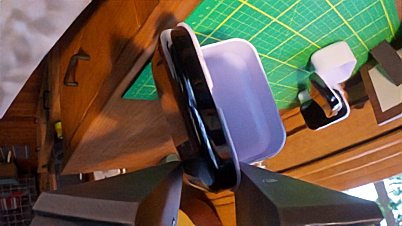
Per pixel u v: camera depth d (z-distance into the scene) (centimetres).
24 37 22.8
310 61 34.3
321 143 54.9
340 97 39.7
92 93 40.8
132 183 7.0
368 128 46.4
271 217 5.2
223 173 10.3
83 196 5.1
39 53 25.9
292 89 44.6
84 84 45.3
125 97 29.8
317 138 55.7
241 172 10.5
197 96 10.4
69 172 60.8
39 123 164.3
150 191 6.1
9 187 287.2
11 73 27.2
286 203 5.0
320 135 55.1
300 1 20.6
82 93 46.4
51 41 24.9
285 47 28.4
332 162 51.0
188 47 10.7
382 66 34.7
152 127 44.4
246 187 9.0
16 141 242.5
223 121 10.3
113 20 33.8
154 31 20.9
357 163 49.6
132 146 52.9
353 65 30.6
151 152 63.2
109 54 34.5
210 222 71.8
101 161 58.4
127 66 25.1
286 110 60.1
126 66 25.3
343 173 57.9
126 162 66.9
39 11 20.5
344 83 52.0
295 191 6.2
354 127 48.8
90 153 49.4
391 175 48.9
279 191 6.2
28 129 224.9
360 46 33.4
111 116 34.7
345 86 52.0
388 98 36.2
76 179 171.9
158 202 7.1
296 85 43.0
